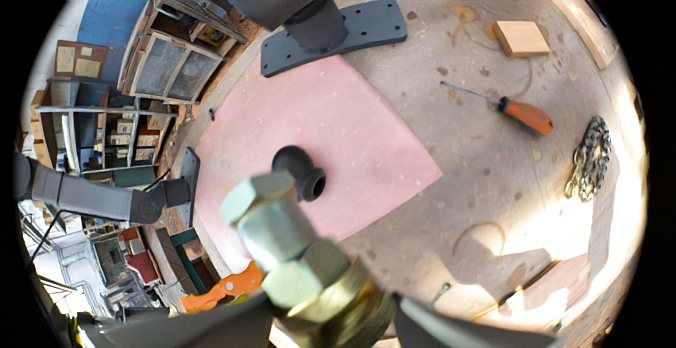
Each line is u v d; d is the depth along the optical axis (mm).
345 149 195
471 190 151
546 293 98
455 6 120
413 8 141
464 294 160
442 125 156
